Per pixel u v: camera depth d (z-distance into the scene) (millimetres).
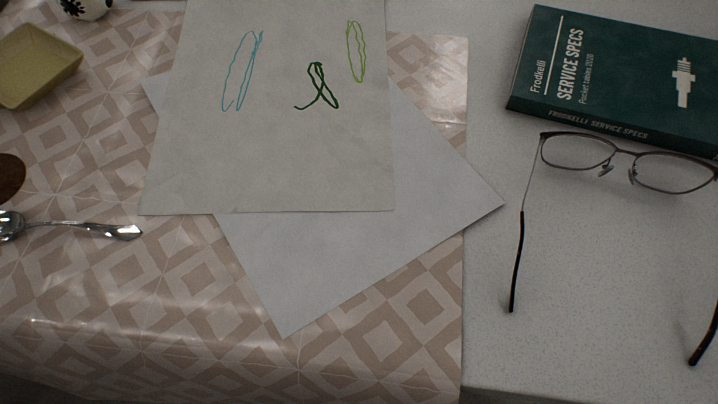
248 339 353
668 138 424
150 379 385
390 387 347
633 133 433
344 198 412
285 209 406
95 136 452
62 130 457
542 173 425
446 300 367
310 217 404
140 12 537
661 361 346
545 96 443
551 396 336
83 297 371
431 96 470
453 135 446
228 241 392
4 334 369
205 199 414
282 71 488
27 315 366
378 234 395
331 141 443
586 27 486
